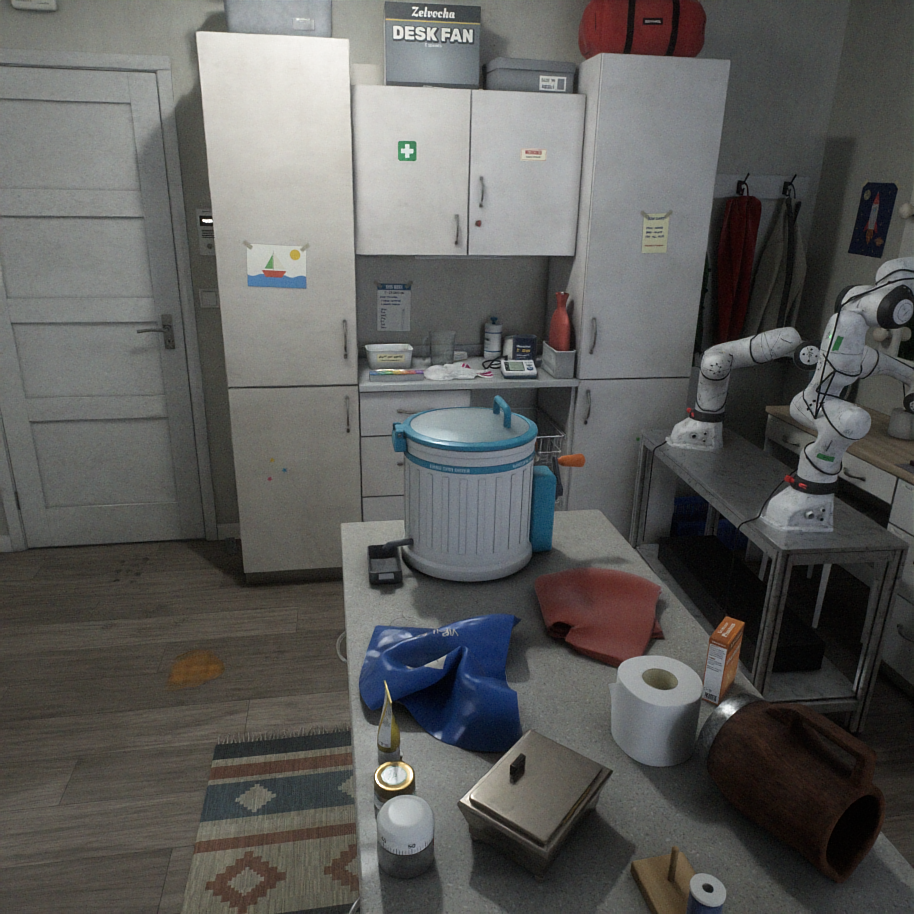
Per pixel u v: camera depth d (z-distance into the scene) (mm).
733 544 3557
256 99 2519
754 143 3383
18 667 2600
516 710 967
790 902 768
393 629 1222
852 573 3360
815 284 3552
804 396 2170
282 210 2651
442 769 938
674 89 2739
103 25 2813
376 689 1035
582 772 848
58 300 3113
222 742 2264
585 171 2880
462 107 2768
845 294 2108
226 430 3418
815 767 790
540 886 781
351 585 1375
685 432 2893
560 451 3203
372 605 1309
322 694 2489
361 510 3096
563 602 1246
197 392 3323
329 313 2801
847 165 3304
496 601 1330
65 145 2939
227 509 3548
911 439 2786
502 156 2851
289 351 2824
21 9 2741
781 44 3256
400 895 768
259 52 2473
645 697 932
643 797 900
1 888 1779
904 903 770
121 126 2949
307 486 3020
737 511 2313
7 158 2920
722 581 2768
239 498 2988
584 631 1209
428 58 2834
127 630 2831
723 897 691
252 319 2761
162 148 2987
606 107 2719
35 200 2973
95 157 2970
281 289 2742
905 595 2473
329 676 2583
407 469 1392
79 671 2585
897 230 3031
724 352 2775
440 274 3335
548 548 1498
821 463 2151
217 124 2524
